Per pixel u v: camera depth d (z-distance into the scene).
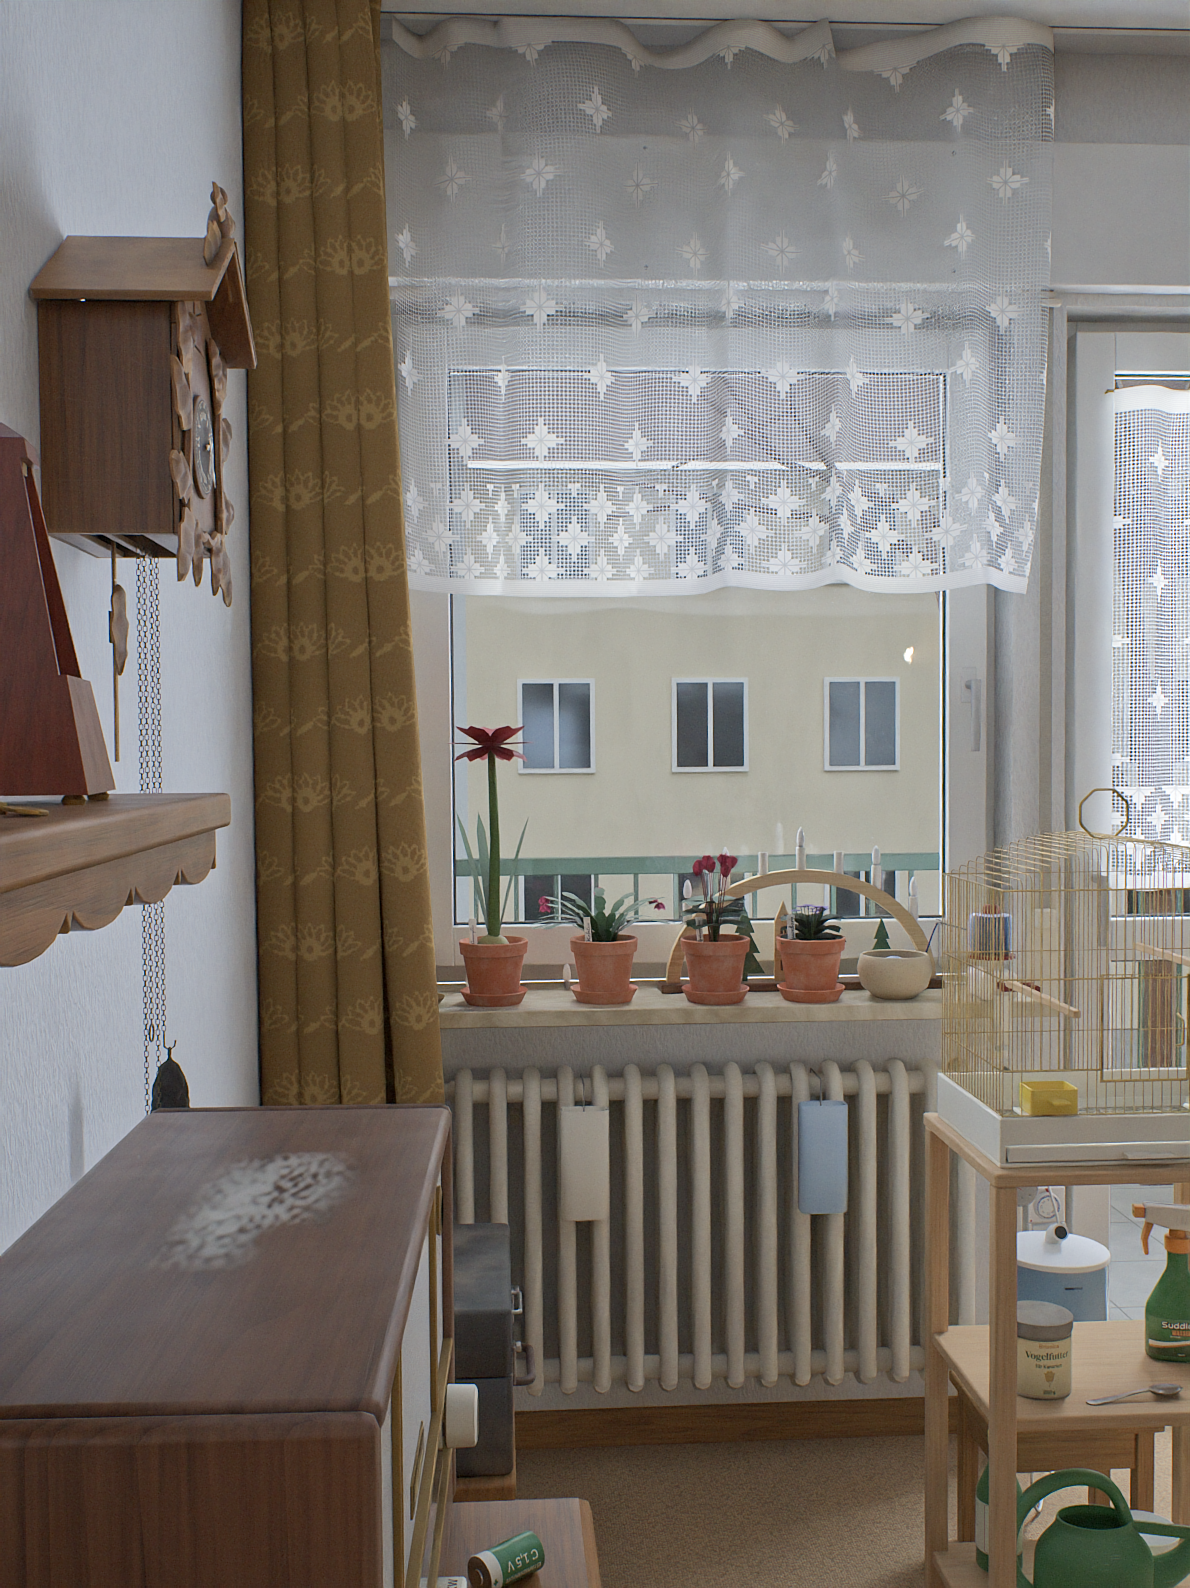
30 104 1.267
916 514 2.594
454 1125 2.738
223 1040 2.112
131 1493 0.574
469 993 2.565
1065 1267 2.248
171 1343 0.653
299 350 2.332
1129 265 2.703
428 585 2.539
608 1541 2.439
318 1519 0.577
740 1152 2.624
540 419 2.554
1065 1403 1.883
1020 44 2.531
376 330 2.333
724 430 2.545
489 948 2.544
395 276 2.623
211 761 2.045
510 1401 1.848
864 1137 2.637
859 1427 2.794
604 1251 2.614
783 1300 2.790
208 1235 0.795
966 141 2.676
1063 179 2.689
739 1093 2.619
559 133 2.632
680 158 2.645
